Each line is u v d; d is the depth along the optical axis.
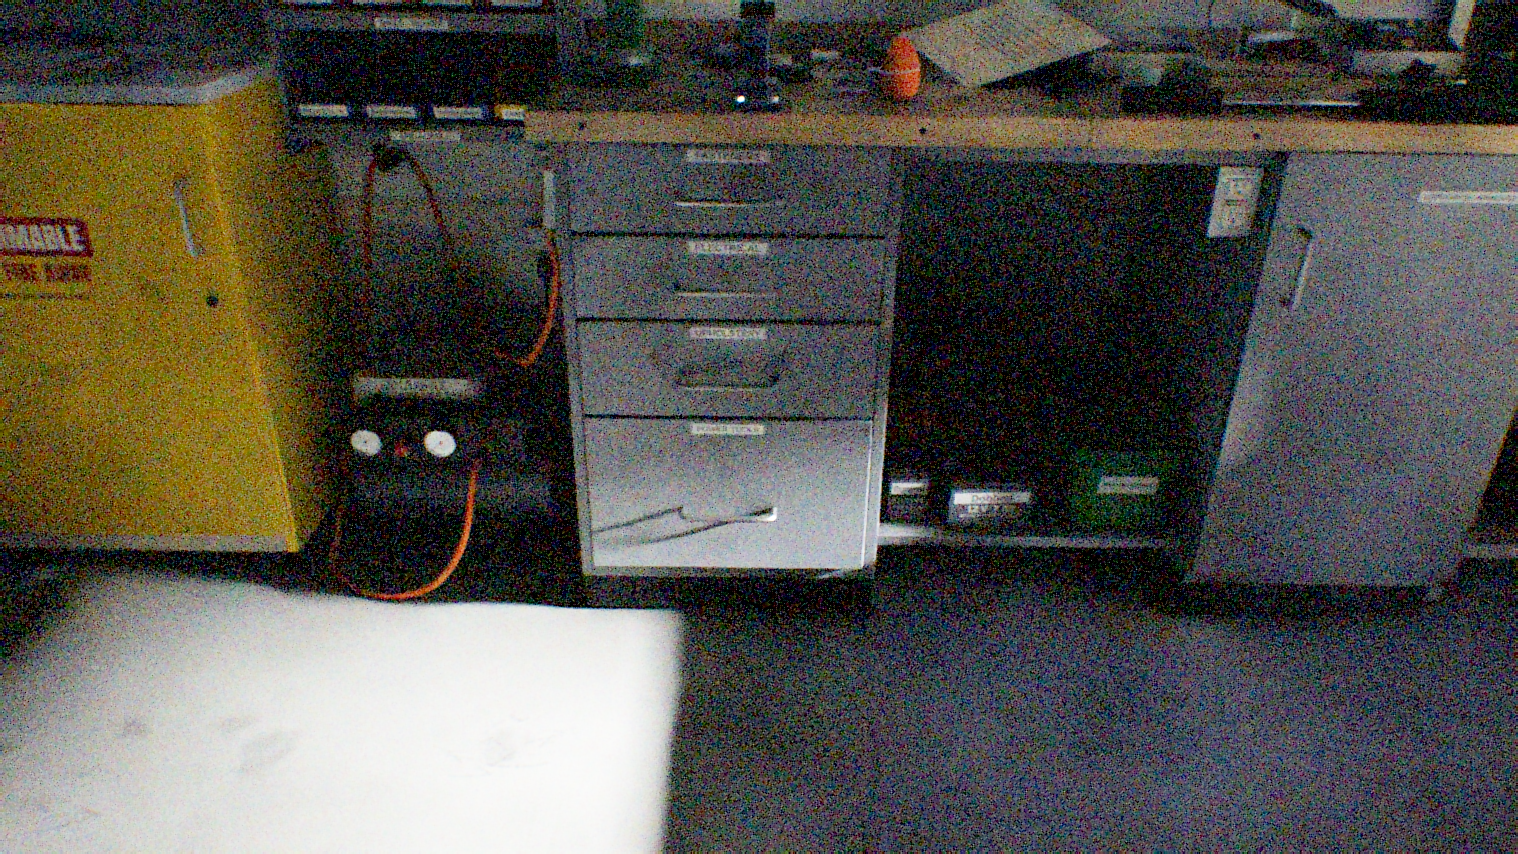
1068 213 2.151
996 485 1.852
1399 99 1.495
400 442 1.943
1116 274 2.205
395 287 2.222
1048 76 1.641
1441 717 1.720
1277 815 1.531
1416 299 1.620
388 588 1.996
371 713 1.694
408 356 2.051
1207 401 1.780
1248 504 1.781
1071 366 2.251
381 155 1.979
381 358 2.020
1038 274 2.210
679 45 1.978
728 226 1.571
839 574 1.866
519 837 1.477
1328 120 1.478
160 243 1.710
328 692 1.737
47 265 1.726
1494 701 1.757
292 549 1.990
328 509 2.120
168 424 1.854
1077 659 1.838
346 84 2.020
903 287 2.218
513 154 2.099
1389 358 1.663
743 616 1.934
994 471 1.886
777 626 1.909
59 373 1.812
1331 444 1.730
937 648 1.860
